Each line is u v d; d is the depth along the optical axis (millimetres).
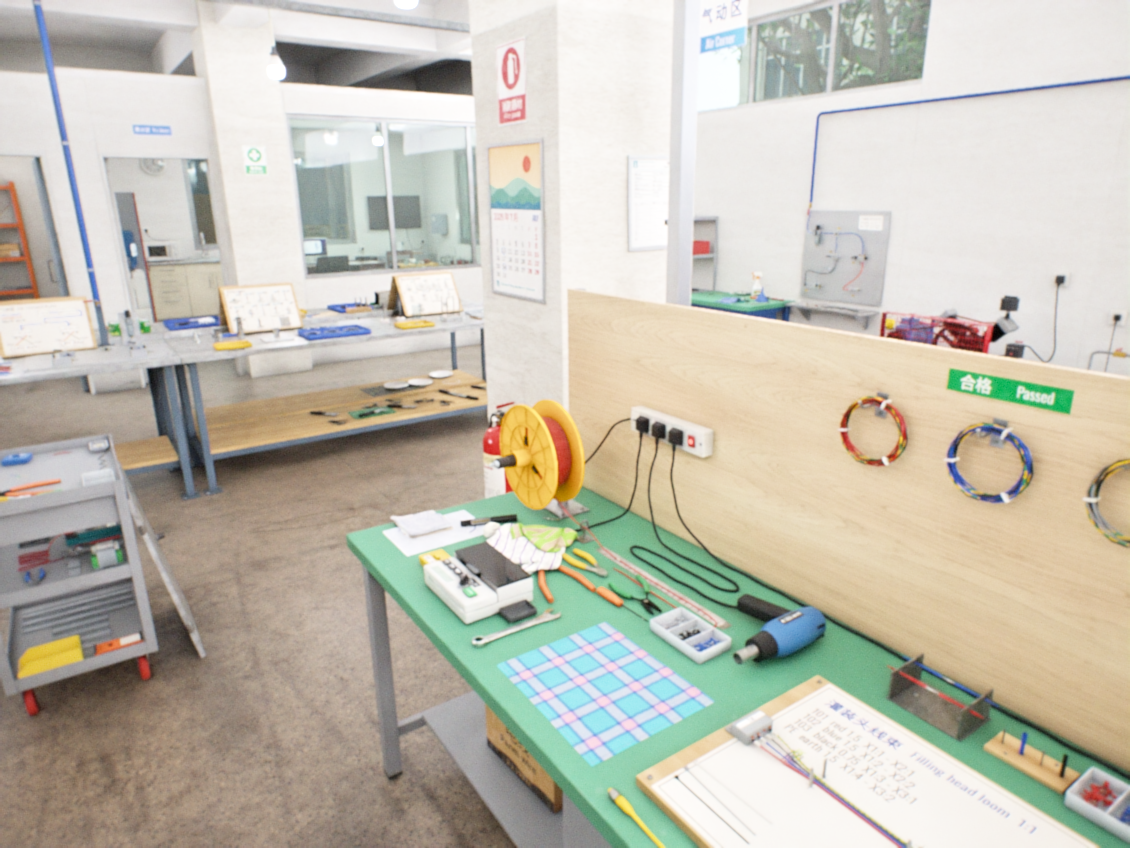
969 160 5039
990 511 1279
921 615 1427
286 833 2051
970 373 1265
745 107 6623
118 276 6675
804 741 1219
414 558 1895
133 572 2550
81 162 6327
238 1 5322
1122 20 4213
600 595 1700
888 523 1452
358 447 5247
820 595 1627
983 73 4869
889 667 1436
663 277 2740
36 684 2466
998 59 4780
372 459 5000
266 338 4614
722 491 1827
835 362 1487
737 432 1748
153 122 6548
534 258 2599
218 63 6540
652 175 2596
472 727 2191
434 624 1600
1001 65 4771
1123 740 1168
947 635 1389
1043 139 4648
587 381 2230
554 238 2479
